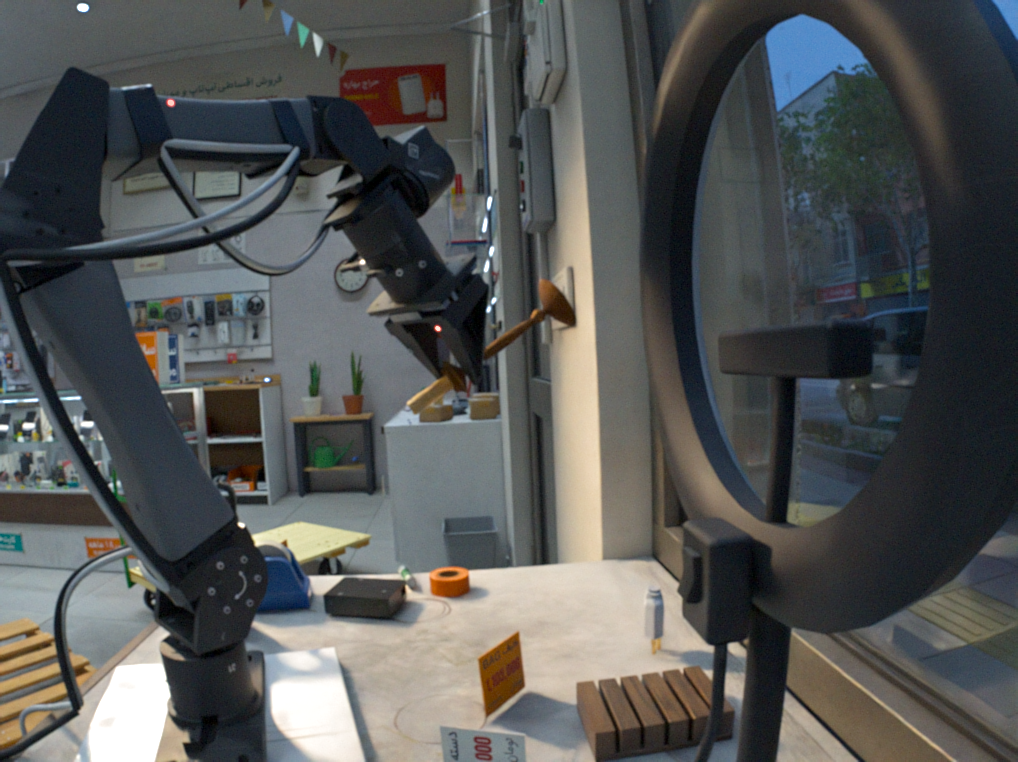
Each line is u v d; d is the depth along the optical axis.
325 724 0.391
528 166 1.018
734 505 0.214
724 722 0.370
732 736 0.371
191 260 4.637
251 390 4.701
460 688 0.476
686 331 0.277
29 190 0.272
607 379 0.790
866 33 0.108
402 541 2.725
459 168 4.808
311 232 4.719
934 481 0.102
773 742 0.191
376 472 4.815
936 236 0.098
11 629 1.665
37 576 2.505
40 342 4.496
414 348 0.610
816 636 0.412
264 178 4.674
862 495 0.135
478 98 3.846
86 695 0.416
